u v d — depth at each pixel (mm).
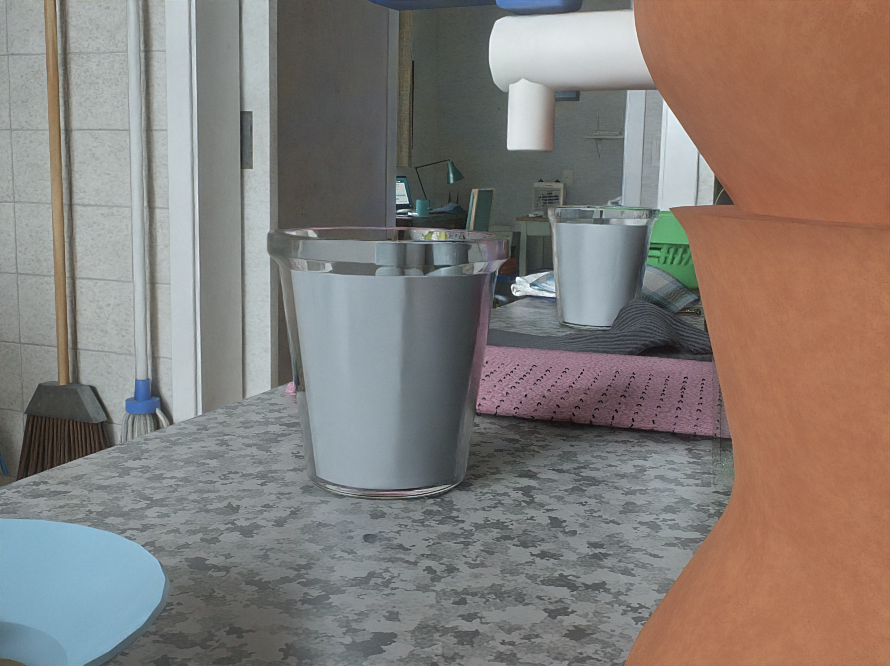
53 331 2157
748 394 177
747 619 181
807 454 162
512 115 239
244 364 2194
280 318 3454
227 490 367
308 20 3372
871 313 139
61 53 2056
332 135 3489
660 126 3303
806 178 155
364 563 302
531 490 376
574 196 7414
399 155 6430
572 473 398
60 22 2044
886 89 129
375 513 346
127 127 2020
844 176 147
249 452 418
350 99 3516
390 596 278
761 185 170
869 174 142
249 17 2077
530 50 231
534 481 387
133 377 2098
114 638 219
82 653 226
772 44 141
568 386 517
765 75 146
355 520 339
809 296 149
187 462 401
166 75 1956
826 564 164
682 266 1057
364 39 3520
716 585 197
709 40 154
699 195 1638
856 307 141
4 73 2112
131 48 1925
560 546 319
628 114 3324
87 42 2027
